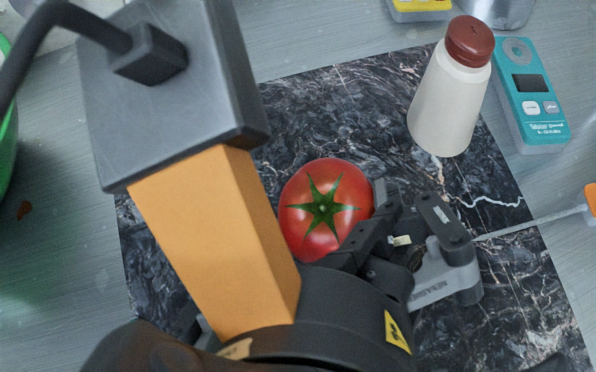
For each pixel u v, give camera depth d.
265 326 0.132
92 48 0.120
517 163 0.408
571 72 0.463
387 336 0.137
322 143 0.414
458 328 0.341
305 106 0.431
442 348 0.334
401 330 0.150
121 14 0.117
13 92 0.065
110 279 0.359
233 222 0.120
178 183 0.117
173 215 0.121
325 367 0.119
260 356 0.121
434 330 0.341
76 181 0.399
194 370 0.104
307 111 0.429
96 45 0.119
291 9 0.491
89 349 0.334
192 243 0.123
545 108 0.404
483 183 0.397
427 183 0.396
